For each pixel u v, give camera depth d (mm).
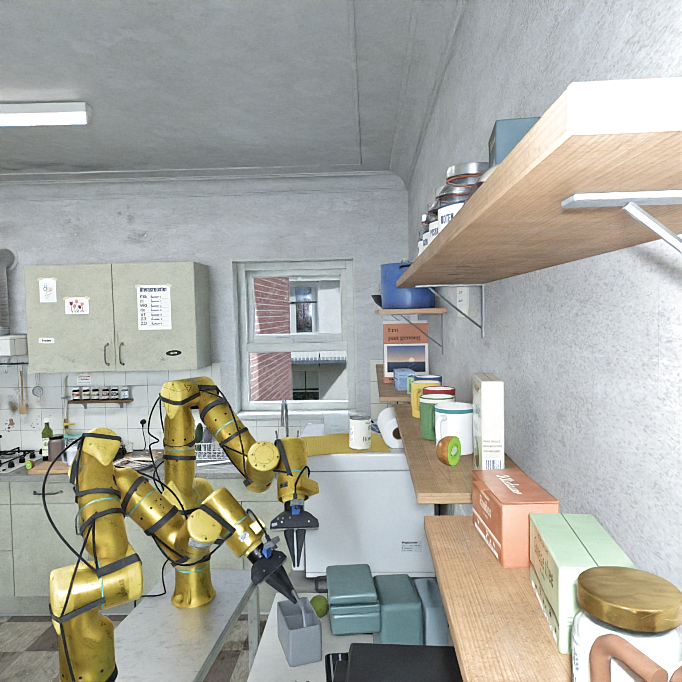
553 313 854
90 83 2261
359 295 3899
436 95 2170
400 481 1960
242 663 3038
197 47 1973
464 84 1585
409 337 2429
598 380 691
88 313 3647
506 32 1111
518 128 743
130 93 2366
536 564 580
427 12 1735
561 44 803
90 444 1647
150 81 2249
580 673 392
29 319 3666
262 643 1625
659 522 553
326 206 3875
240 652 3135
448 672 957
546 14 867
